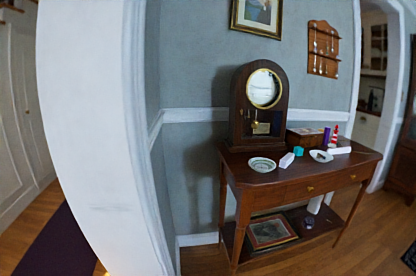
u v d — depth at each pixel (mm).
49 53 185
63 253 746
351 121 975
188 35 656
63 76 206
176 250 886
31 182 1165
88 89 225
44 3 150
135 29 245
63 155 246
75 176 263
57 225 955
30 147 1197
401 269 526
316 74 813
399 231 820
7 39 711
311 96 862
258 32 678
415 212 932
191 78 721
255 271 836
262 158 587
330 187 609
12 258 517
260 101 668
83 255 790
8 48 753
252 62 579
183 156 830
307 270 783
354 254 794
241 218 545
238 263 690
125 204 303
